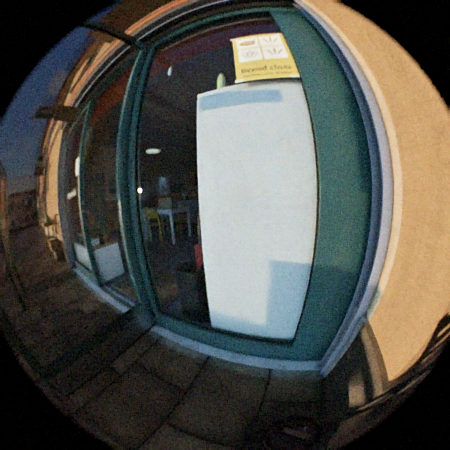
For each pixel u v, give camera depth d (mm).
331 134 418
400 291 217
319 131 432
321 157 454
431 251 118
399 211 266
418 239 174
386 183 289
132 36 370
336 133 409
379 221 370
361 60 157
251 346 730
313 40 269
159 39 510
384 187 295
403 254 237
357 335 351
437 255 93
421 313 98
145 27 320
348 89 323
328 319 547
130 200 817
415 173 167
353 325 394
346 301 504
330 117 400
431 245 120
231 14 307
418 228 176
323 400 295
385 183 291
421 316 93
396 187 271
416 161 151
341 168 434
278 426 160
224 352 794
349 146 401
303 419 154
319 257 525
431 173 102
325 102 388
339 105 368
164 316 941
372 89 214
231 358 742
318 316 563
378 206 365
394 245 289
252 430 161
